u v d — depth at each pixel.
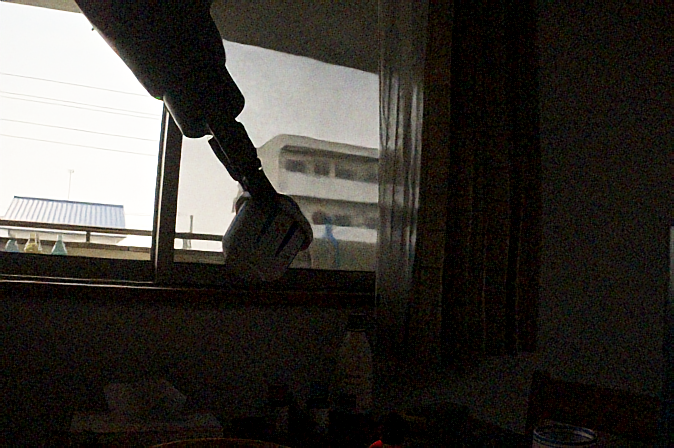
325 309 1.139
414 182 1.216
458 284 1.143
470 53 1.222
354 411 0.897
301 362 1.104
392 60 1.204
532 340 1.271
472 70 1.215
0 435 0.827
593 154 1.613
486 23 1.215
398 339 1.132
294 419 0.917
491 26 1.250
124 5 0.473
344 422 0.899
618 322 1.624
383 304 1.170
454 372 1.289
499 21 1.237
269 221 0.477
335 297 1.126
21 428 0.845
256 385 1.056
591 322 1.554
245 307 1.057
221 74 0.501
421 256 1.147
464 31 1.187
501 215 1.217
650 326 1.717
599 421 0.920
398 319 1.137
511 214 1.270
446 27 1.162
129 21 0.477
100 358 0.921
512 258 1.255
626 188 1.691
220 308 1.034
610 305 1.606
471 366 1.316
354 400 0.899
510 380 1.377
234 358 1.039
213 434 0.773
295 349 1.100
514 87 1.281
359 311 1.176
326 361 1.131
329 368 1.133
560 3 1.604
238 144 0.492
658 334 1.742
